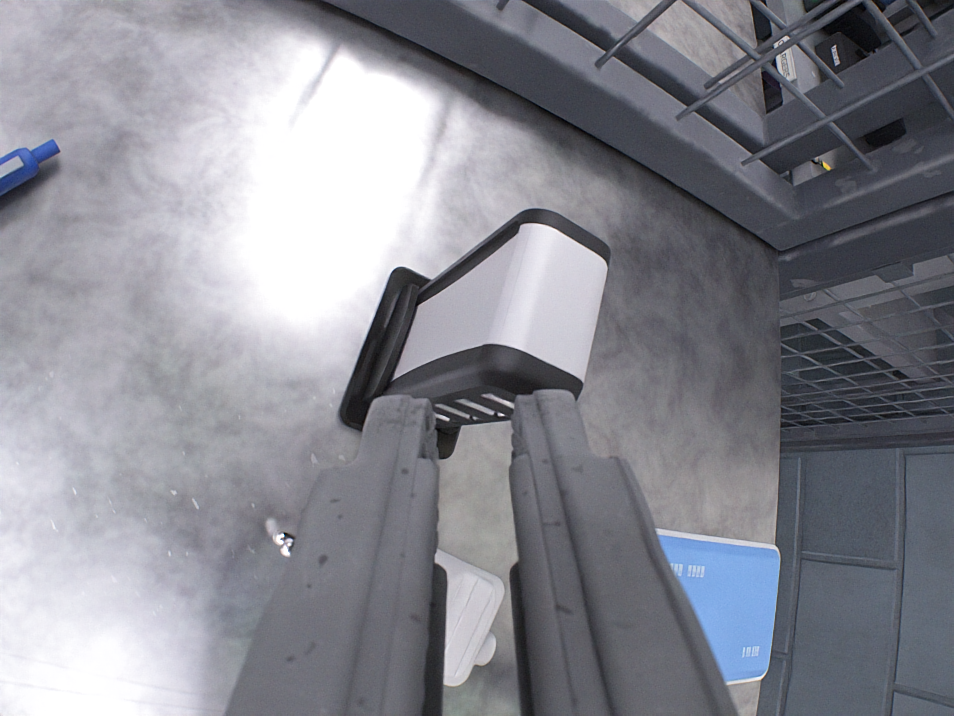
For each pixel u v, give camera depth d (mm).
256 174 172
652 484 230
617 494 63
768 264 308
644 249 254
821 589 847
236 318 161
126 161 152
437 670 66
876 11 156
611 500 62
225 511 150
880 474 811
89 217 144
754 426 273
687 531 236
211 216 162
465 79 221
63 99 144
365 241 186
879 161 233
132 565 135
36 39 141
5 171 125
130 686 128
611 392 228
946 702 605
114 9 155
